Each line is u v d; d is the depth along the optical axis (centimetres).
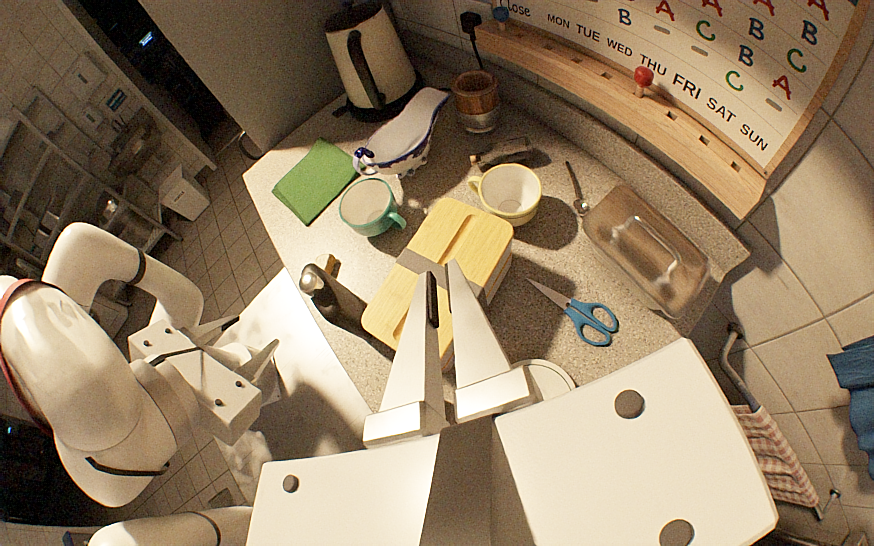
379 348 44.0
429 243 37.5
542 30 36.6
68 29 63.9
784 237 23.5
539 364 37.4
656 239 32.0
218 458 131.3
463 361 9.9
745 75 17.1
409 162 49.4
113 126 127.8
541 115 51.9
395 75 55.2
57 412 7.4
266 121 64.4
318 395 55.8
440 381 11.2
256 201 62.2
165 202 178.2
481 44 43.5
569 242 43.8
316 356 58.9
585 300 40.2
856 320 14.1
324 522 6.4
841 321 16.9
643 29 24.1
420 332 12.0
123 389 11.5
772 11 9.7
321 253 52.5
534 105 51.4
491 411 7.8
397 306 35.4
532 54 37.0
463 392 8.6
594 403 5.8
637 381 5.6
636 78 27.5
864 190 9.5
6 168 70.5
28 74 54.8
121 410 10.9
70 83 85.8
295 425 54.3
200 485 126.3
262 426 55.4
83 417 8.5
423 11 55.3
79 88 93.8
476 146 54.1
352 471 7.4
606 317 38.6
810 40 7.9
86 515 124.6
